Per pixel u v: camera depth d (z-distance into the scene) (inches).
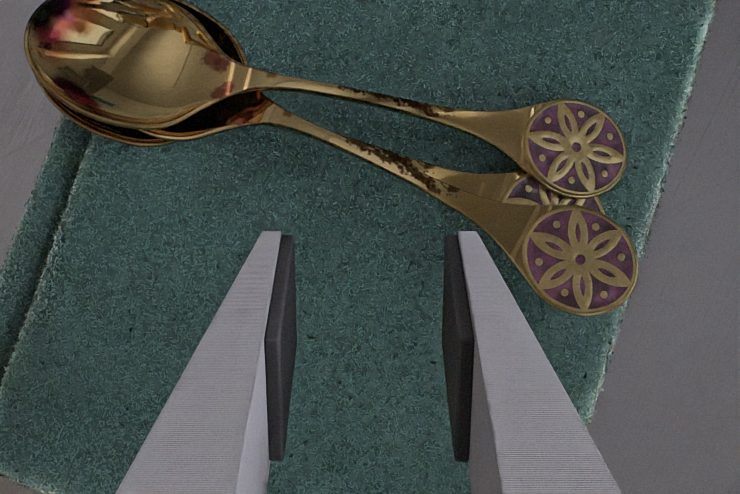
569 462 4.83
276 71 10.72
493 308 6.11
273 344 5.91
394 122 10.64
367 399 10.30
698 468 10.60
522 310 10.39
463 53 10.72
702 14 10.74
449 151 10.59
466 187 10.23
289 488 10.19
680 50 10.69
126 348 10.38
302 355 10.36
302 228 10.52
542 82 10.67
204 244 10.51
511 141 10.19
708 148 11.01
